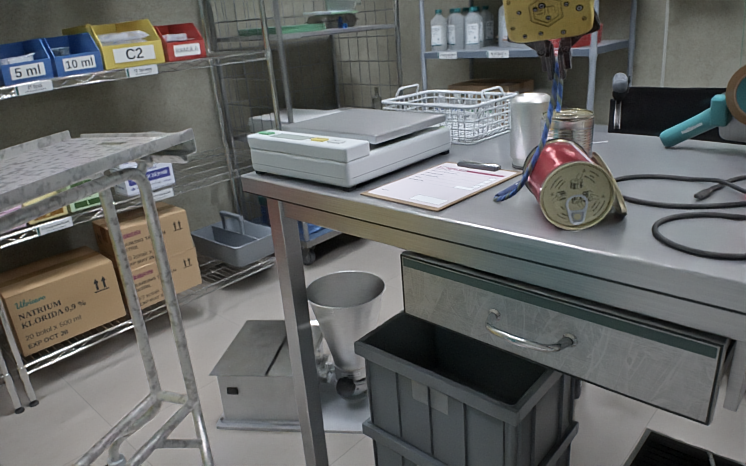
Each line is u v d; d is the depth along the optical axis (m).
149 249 2.108
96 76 2.258
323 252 2.895
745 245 0.616
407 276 0.895
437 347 1.490
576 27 0.664
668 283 0.589
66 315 1.934
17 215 0.905
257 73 2.783
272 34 2.427
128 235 2.041
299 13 2.935
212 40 2.572
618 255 0.618
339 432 1.626
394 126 1.006
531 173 0.745
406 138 1.027
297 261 1.138
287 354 1.714
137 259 2.083
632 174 0.890
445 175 0.957
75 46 1.923
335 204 0.913
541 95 0.946
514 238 0.699
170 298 1.277
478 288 0.803
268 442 1.616
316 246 2.980
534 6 0.657
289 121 2.385
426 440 1.209
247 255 2.418
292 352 1.216
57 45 1.925
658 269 0.591
